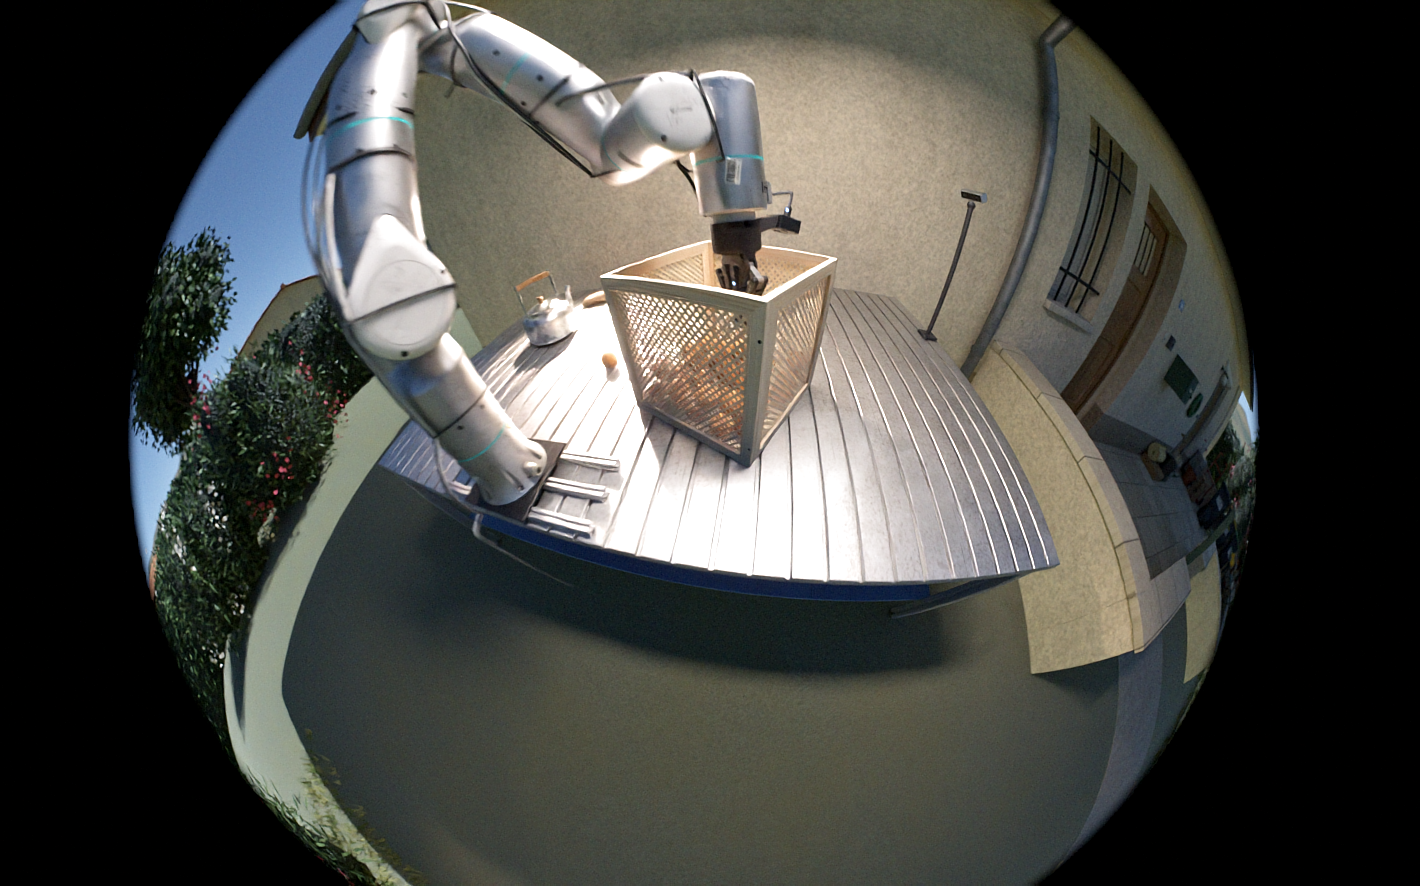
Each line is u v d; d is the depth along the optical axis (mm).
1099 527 336
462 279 1474
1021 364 852
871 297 1013
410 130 86
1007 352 926
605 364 711
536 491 449
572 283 1442
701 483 467
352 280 120
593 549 881
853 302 970
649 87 140
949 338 1139
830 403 572
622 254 1267
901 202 760
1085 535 397
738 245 319
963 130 388
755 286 342
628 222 1126
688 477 477
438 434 296
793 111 609
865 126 569
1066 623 351
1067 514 513
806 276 313
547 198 1040
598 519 434
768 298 259
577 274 1391
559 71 127
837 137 646
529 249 1283
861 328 807
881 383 608
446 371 276
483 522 965
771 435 507
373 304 136
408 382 244
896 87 381
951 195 634
